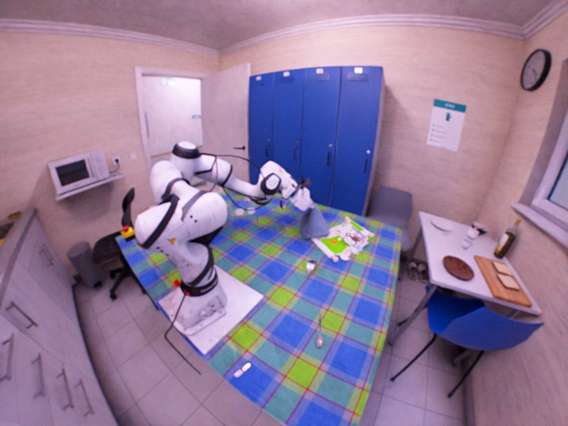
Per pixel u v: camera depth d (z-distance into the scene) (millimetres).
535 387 269
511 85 719
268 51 1698
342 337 500
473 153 1121
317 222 952
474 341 497
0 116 477
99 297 1192
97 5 565
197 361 933
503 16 475
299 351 464
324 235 998
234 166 2255
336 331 521
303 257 858
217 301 543
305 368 416
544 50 371
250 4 997
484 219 1145
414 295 1428
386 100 1375
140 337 988
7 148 582
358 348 461
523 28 452
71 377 402
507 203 859
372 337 489
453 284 646
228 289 658
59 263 1033
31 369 240
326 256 866
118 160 1441
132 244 857
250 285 696
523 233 657
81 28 684
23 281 439
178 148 574
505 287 541
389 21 993
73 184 947
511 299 480
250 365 419
